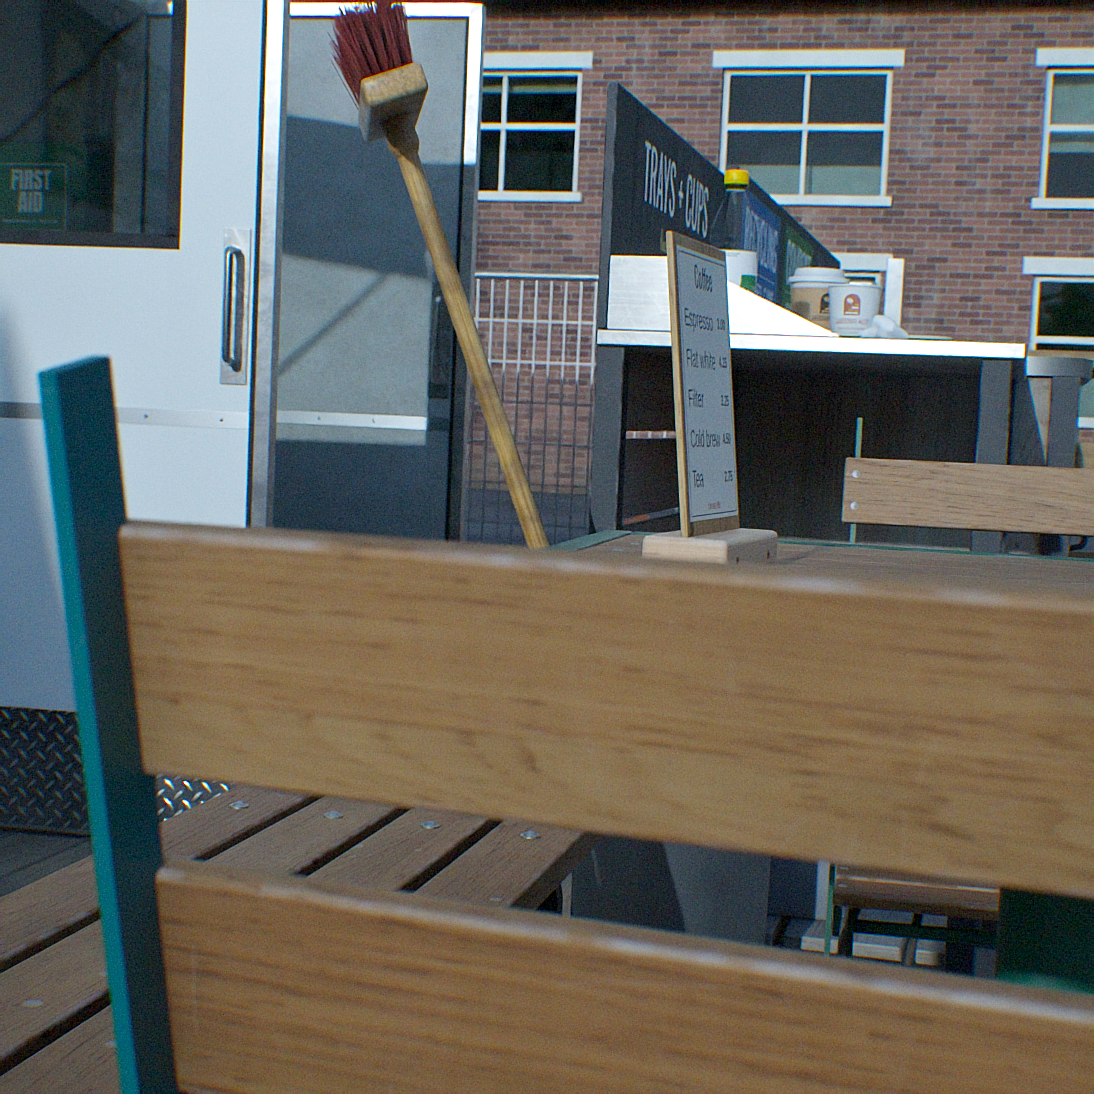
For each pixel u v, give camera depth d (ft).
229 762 1.451
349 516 14.635
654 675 1.292
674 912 6.309
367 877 4.705
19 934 4.078
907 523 5.752
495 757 1.359
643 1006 1.373
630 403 7.626
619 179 7.255
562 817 1.353
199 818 5.280
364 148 14.420
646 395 7.938
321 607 1.378
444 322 14.372
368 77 5.736
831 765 1.262
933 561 4.237
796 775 1.274
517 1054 1.428
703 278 3.317
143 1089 1.516
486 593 1.323
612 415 7.235
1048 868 1.225
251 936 1.493
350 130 14.433
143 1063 1.513
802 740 1.264
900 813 1.253
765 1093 1.355
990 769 1.220
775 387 9.844
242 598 1.402
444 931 1.421
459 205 14.290
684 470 3.162
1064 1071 1.262
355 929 1.452
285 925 1.476
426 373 14.440
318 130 14.483
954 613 1.199
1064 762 1.200
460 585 1.329
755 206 10.435
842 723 1.250
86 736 1.422
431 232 6.261
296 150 14.528
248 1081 1.538
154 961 1.519
